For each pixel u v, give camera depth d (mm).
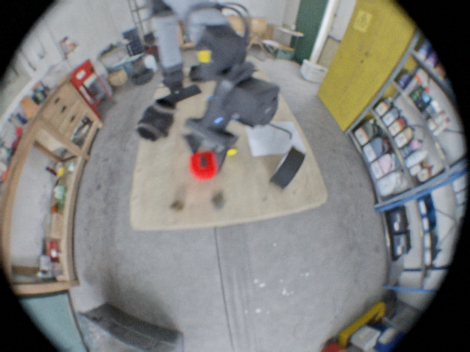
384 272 612
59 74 703
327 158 1186
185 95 476
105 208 971
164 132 370
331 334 449
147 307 649
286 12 1711
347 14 848
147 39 1968
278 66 2035
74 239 802
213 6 110
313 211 977
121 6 1028
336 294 649
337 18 1052
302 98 1591
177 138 399
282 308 666
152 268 799
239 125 418
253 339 550
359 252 781
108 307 543
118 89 1841
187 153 376
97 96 1423
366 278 648
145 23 1727
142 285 730
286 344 490
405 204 682
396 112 562
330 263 784
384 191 838
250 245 890
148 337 412
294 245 875
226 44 137
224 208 315
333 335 435
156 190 331
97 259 765
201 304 701
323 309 607
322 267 779
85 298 548
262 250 873
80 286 595
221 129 252
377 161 924
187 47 2606
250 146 385
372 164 1001
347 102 1139
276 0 1486
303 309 639
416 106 316
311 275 762
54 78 642
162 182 341
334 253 815
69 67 836
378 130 964
